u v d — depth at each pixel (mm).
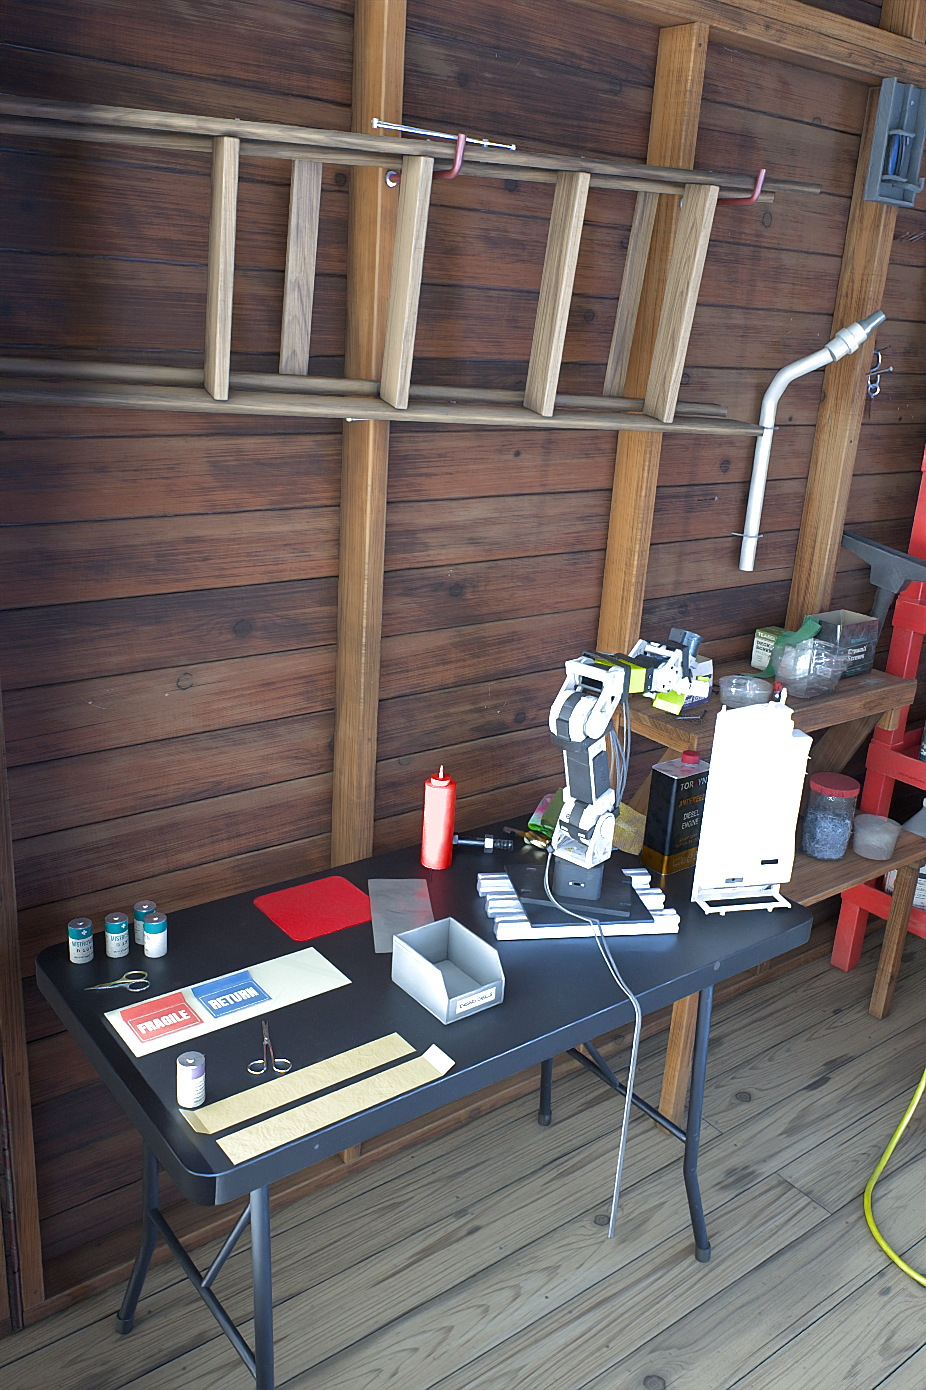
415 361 1972
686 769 2065
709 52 2168
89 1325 1977
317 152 1569
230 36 1629
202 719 1925
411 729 2211
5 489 1622
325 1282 2089
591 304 2174
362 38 1718
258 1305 1547
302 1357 1939
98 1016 1577
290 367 1712
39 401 1405
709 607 2652
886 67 2347
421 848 2061
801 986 3128
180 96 1611
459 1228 2231
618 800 1883
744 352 2472
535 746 2436
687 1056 2470
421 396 1832
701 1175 2411
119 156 1585
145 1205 1871
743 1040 2875
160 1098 1426
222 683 1928
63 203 1558
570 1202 2315
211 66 1625
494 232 1994
